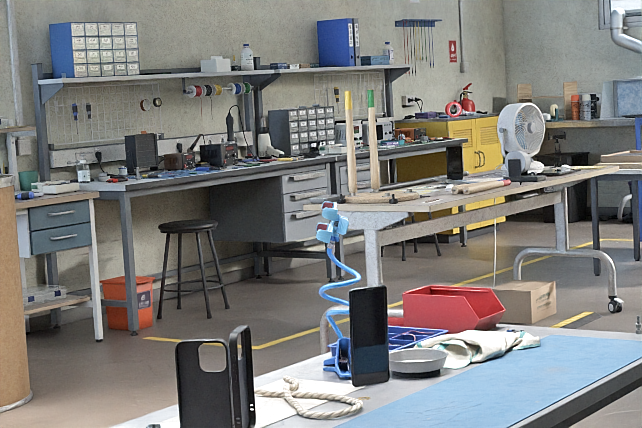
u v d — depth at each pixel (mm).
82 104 7077
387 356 2130
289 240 7628
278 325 6666
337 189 8021
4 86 6710
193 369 1791
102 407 5127
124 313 6746
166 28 7690
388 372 2133
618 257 8357
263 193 7657
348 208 5218
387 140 8834
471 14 10615
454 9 10393
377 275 5212
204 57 7967
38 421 4960
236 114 8219
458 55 10452
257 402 2039
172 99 7739
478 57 10716
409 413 1918
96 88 7237
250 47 8324
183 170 7297
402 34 9776
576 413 2060
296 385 2103
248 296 7640
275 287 7922
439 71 10216
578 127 10768
